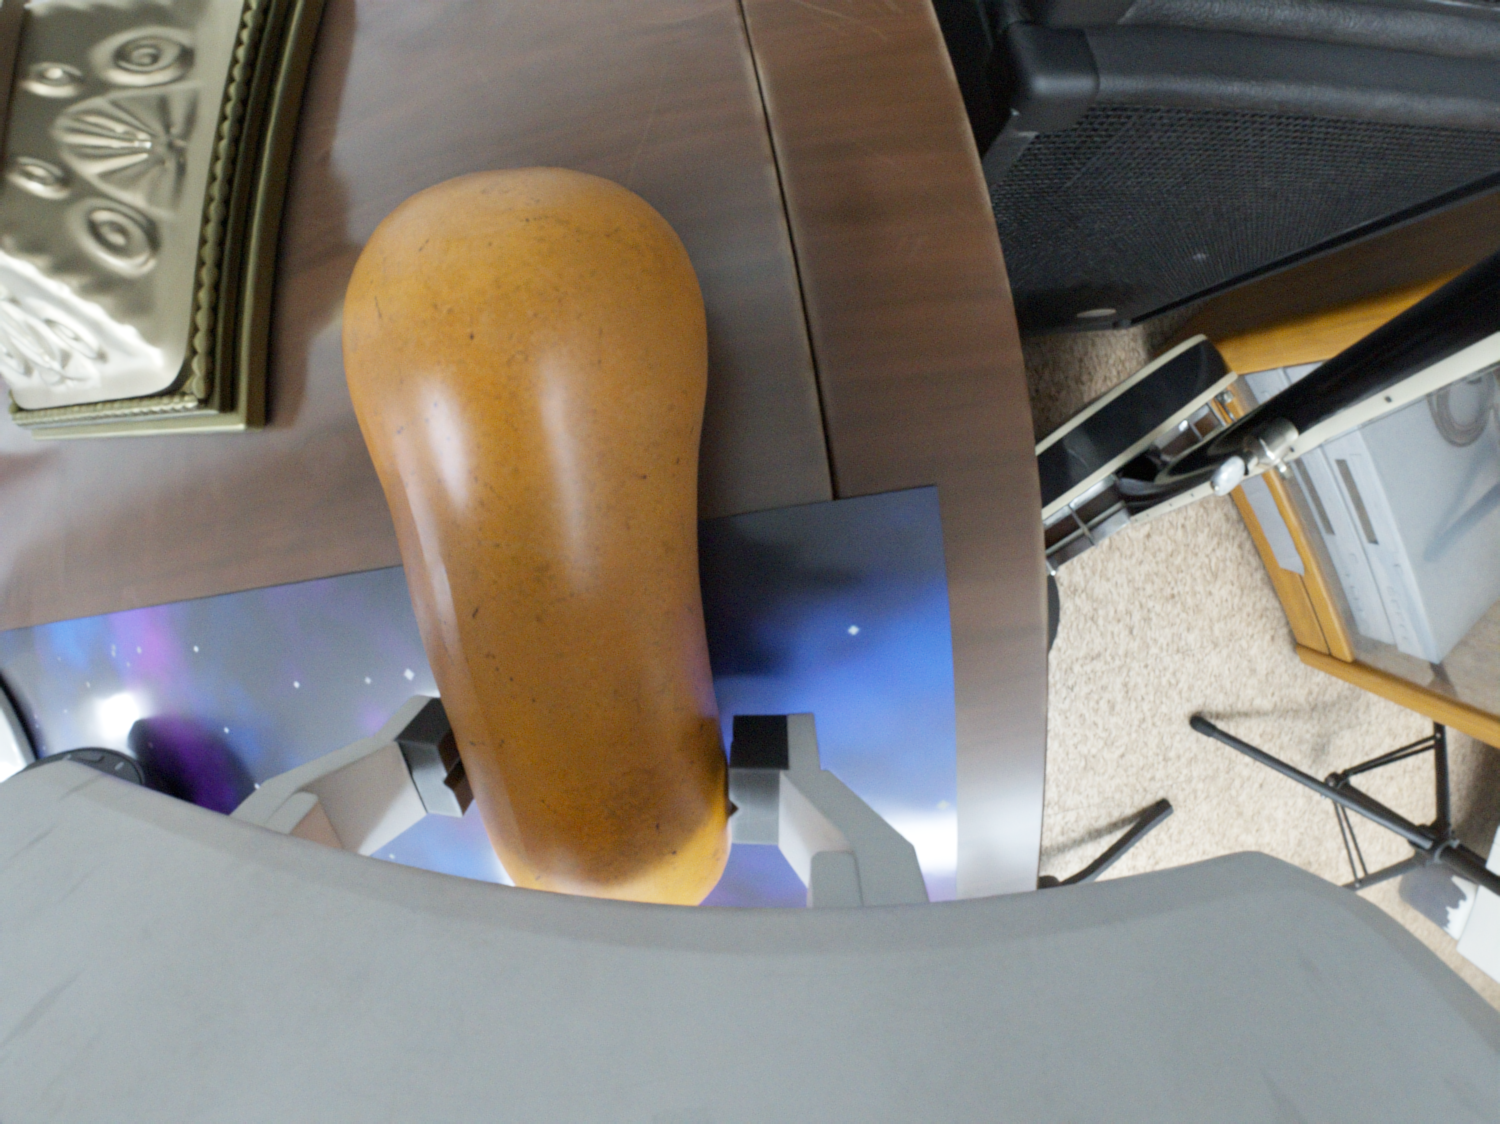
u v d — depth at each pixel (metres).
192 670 0.140
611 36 0.101
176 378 0.105
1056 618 0.645
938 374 0.104
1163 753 0.664
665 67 0.101
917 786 0.114
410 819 0.087
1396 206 0.206
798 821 0.076
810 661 0.113
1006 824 0.114
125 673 0.148
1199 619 0.635
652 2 0.099
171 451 0.131
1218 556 0.620
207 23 0.087
